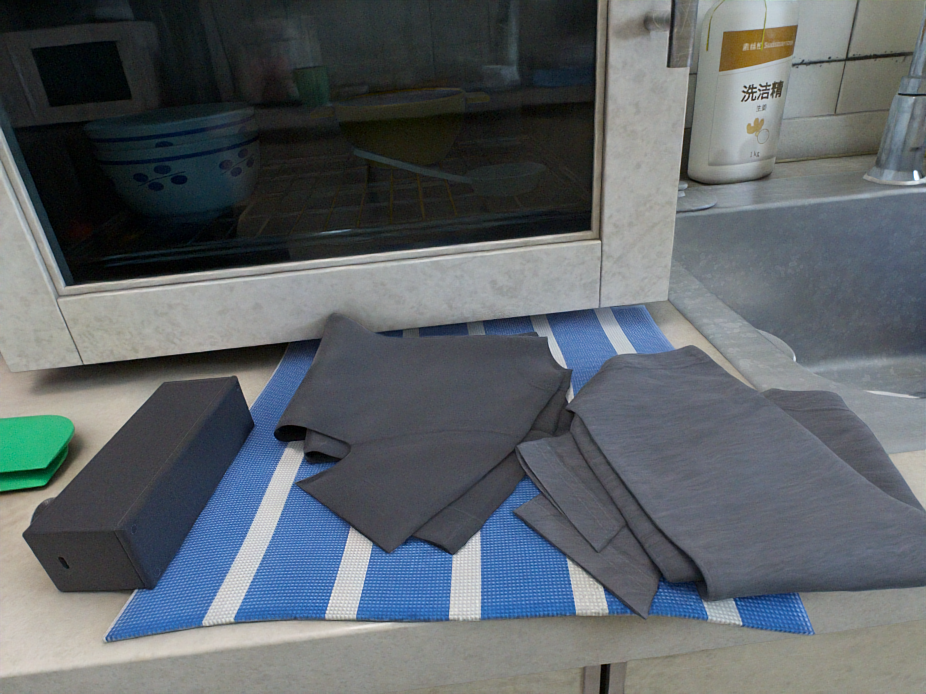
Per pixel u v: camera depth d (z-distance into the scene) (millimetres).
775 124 658
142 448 262
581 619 221
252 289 359
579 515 245
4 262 338
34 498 292
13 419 333
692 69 701
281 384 363
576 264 369
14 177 321
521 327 404
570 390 334
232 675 219
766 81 629
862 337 673
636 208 356
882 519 218
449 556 237
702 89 649
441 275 365
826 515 224
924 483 254
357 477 278
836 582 203
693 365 335
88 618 227
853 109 739
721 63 620
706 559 204
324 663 221
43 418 332
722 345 361
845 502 232
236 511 269
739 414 288
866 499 233
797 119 724
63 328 360
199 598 228
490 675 233
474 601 217
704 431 277
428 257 363
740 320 389
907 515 220
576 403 297
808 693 295
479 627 219
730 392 307
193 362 403
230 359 403
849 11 686
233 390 304
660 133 336
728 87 626
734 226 604
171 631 219
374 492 267
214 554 247
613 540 234
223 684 221
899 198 606
